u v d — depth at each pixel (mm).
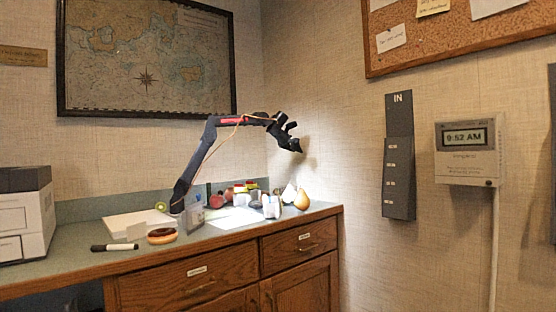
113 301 661
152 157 1246
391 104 1002
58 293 983
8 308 874
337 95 1211
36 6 951
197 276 791
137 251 708
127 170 1176
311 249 1104
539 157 664
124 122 1169
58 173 1009
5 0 885
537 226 670
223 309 843
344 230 1218
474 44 755
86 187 1072
